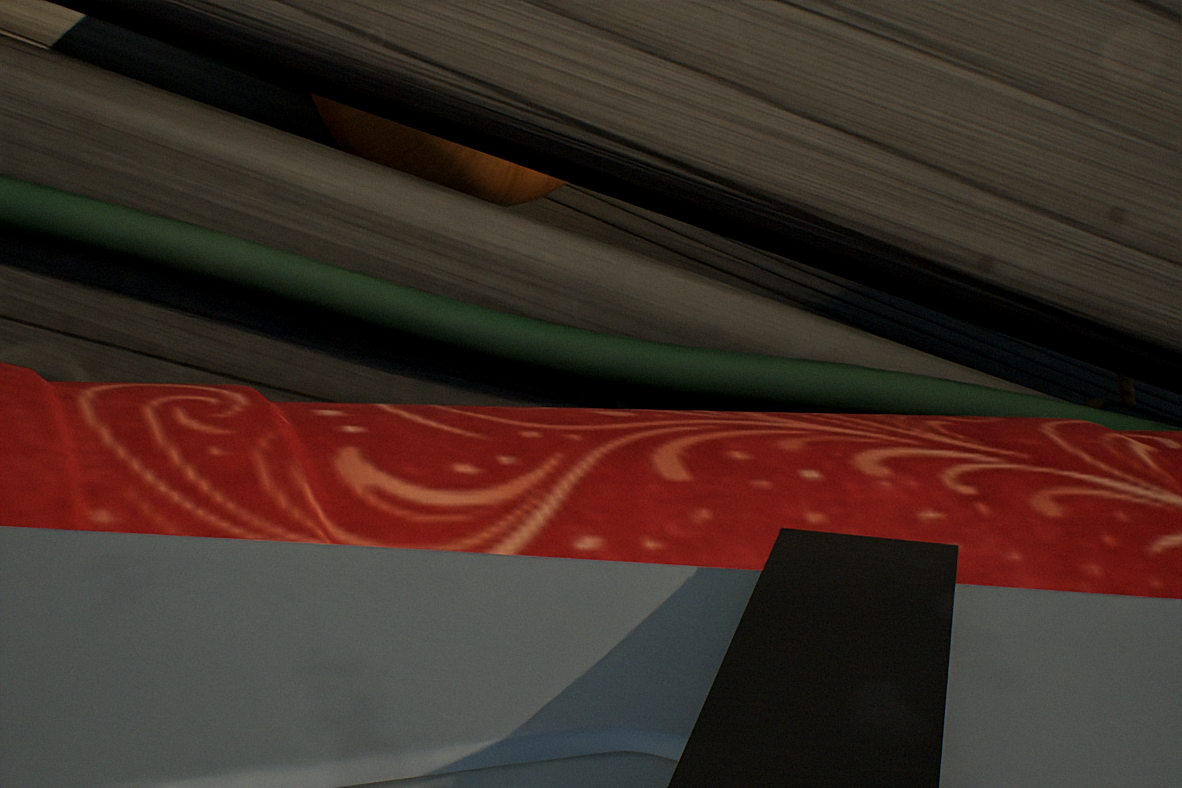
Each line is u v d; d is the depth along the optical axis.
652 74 0.219
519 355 0.216
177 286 0.217
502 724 0.081
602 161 0.221
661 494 0.173
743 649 0.081
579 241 0.222
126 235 0.212
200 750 0.078
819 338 0.223
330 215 0.217
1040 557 0.175
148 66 0.679
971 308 0.227
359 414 0.179
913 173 0.222
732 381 0.218
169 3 0.216
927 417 0.191
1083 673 0.089
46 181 0.215
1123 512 0.180
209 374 0.217
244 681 0.083
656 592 0.095
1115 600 0.097
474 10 0.217
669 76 0.219
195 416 0.172
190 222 0.216
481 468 0.173
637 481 0.174
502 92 0.218
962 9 0.222
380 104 0.224
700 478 0.175
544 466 0.174
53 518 0.159
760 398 0.219
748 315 0.222
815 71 0.221
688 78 0.220
